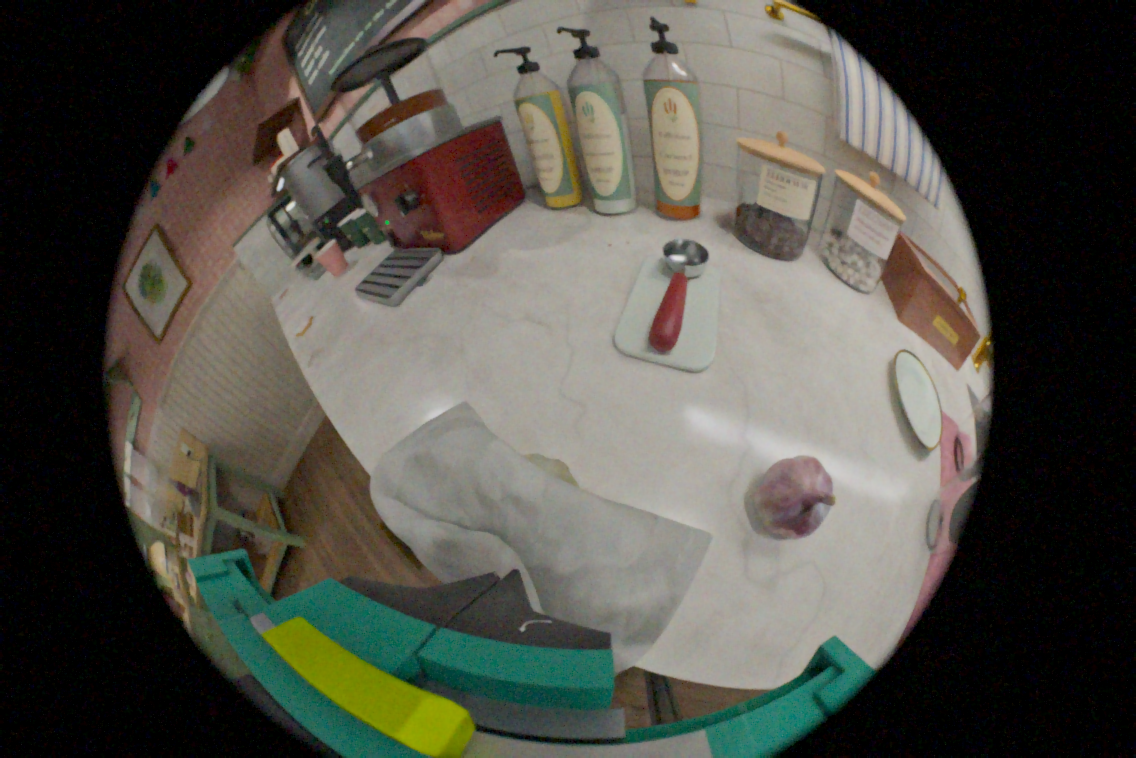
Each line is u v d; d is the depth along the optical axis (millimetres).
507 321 285
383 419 253
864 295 182
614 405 204
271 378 1208
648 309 239
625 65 227
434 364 277
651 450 178
